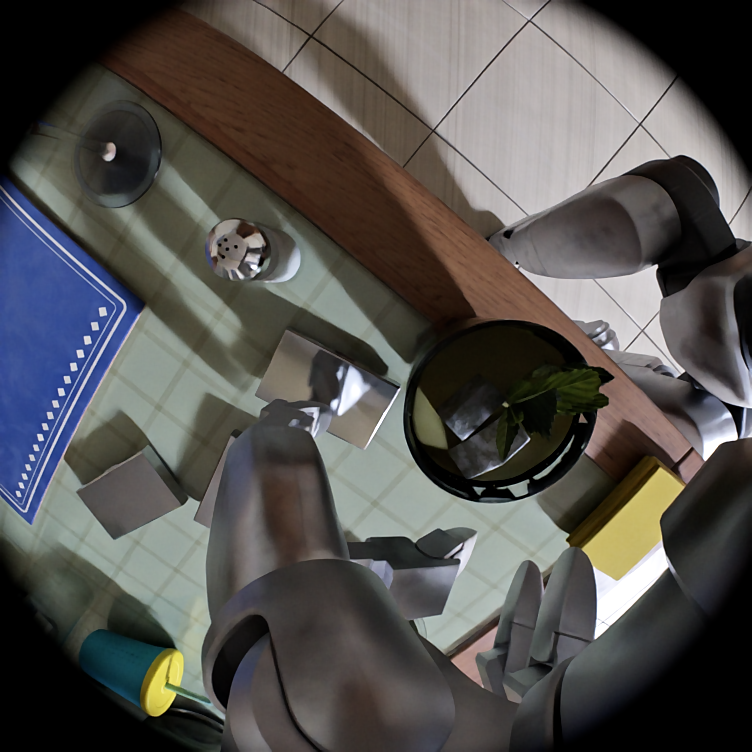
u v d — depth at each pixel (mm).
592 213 329
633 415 287
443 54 847
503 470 180
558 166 906
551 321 271
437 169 921
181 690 337
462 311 272
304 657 70
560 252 398
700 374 306
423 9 818
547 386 147
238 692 64
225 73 235
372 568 136
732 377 271
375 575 106
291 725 58
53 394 296
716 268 262
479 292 268
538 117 877
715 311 261
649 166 302
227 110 241
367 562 136
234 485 132
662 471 276
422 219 257
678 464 298
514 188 925
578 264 382
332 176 251
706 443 342
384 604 92
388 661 71
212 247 183
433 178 927
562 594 118
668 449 294
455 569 148
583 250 363
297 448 149
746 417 315
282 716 60
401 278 267
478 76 860
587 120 872
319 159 249
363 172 250
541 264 451
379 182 251
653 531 290
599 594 335
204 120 243
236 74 235
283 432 159
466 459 171
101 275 268
